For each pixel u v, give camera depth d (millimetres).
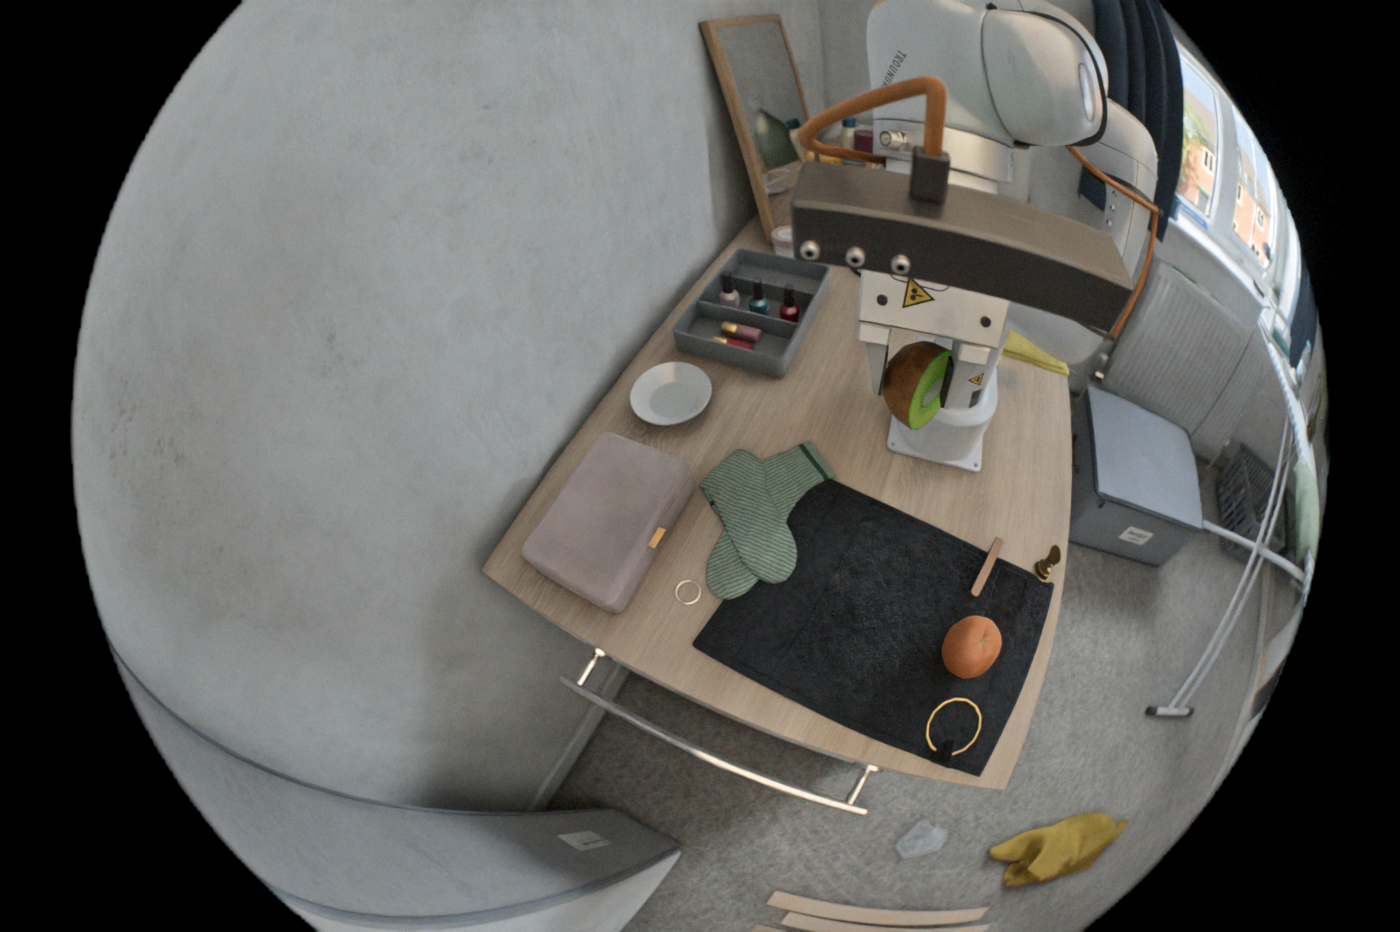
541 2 303
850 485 535
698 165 707
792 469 552
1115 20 271
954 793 768
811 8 858
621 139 523
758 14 663
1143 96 414
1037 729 805
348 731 346
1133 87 436
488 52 295
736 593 469
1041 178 973
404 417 389
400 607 427
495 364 483
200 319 160
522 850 408
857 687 394
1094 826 457
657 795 898
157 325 115
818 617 445
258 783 131
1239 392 729
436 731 504
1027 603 404
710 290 741
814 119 139
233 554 219
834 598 455
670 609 474
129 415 96
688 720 1021
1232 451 933
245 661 218
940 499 505
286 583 279
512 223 432
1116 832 360
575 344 599
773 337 692
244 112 114
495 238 420
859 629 430
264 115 136
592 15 370
